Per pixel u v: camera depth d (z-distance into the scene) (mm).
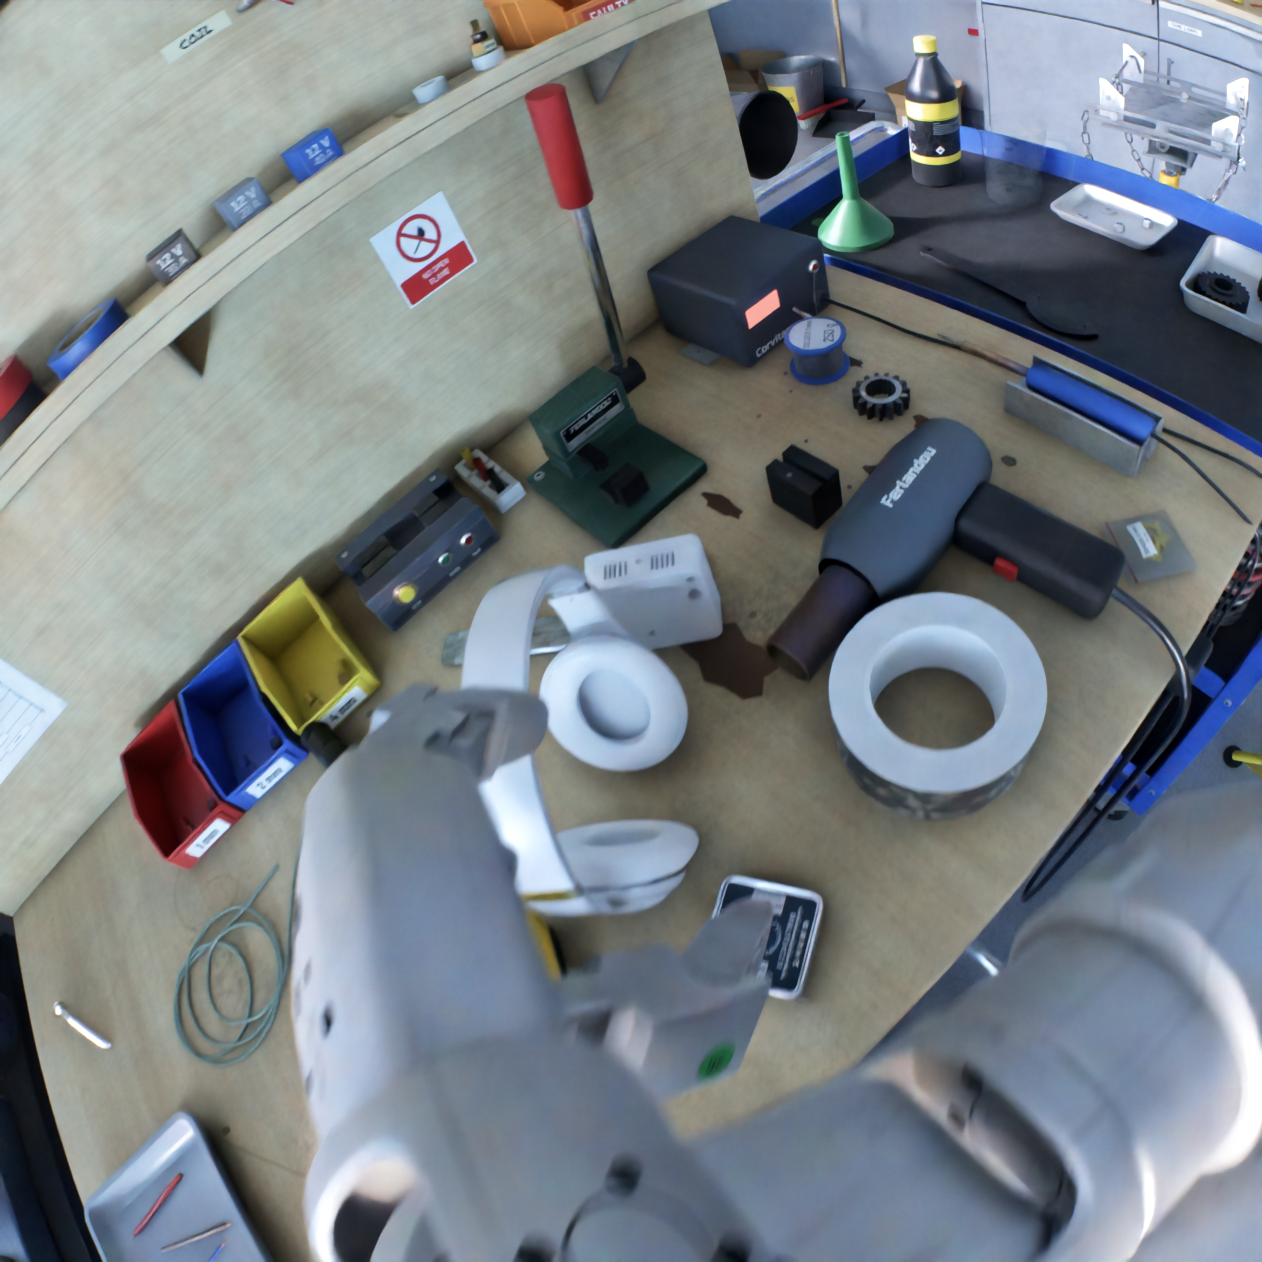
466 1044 96
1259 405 529
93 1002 487
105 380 339
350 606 625
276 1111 400
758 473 558
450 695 208
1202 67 1244
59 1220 416
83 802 577
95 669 526
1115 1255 68
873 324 613
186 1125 395
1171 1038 85
